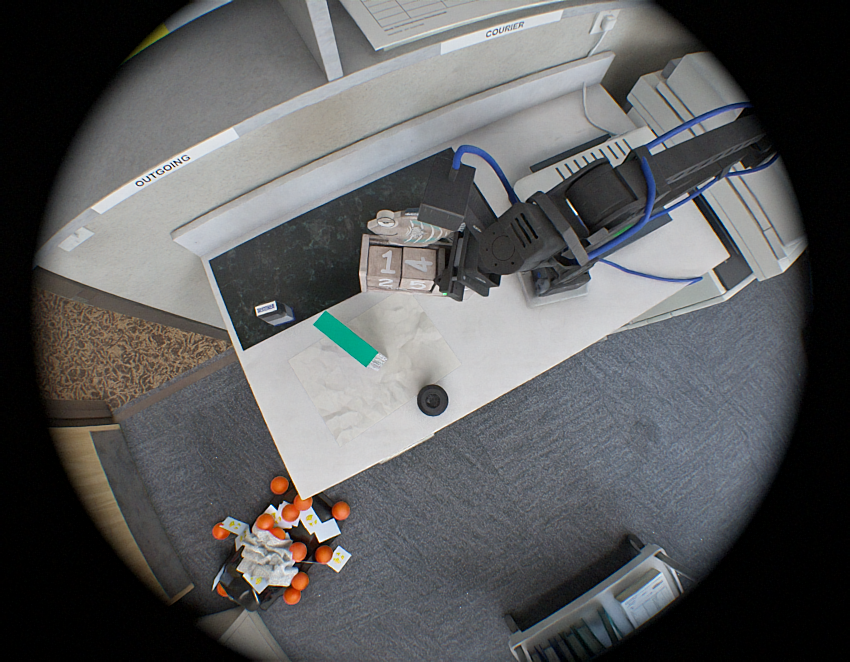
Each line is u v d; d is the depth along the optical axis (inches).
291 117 22.52
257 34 9.45
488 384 27.35
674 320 65.17
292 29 9.47
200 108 8.80
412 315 28.49
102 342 63.43
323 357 27.70
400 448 26.26
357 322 28.33
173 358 62.95
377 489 58.39
